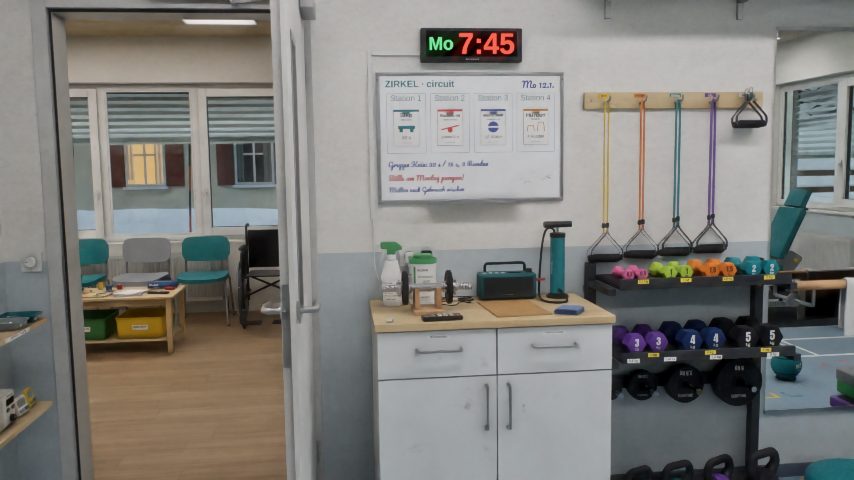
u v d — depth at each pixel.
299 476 2.081
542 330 2.675
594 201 3.165
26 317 2.678
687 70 3.154
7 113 2.863
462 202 3.024
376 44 2.995
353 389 3.128
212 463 3.644
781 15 3.176
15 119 2.868
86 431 3.125
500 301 2.975
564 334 2.686
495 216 3.122
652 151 3.172
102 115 7.293
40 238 2.923
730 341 3.006
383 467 2.659
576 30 3.082
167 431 4.097
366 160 3.037
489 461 2.703
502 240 3.136
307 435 2.465
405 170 3.048
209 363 5.506
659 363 3.273
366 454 3.163
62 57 2.963
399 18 2.995
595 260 3.114
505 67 3.064
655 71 3.138
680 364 3.180
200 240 7.144
